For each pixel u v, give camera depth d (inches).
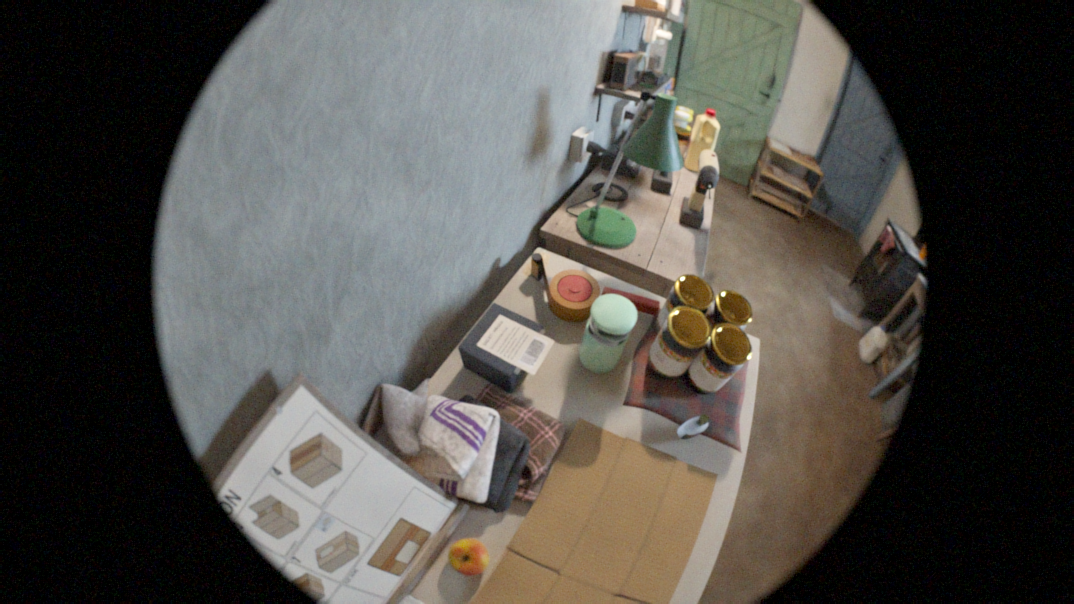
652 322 27.19
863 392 49.87
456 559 12.86
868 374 53.15
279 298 11.07
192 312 6.96
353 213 13.59
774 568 28.57
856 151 80.31
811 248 88.47
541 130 27.62
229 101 5.93
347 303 15.20
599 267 34.46
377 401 19.43
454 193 20.34
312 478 10.20
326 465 10.89
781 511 36.04
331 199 12.10
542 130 27.79
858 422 44.79
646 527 15.65
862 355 56.35
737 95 91.09
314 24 7.25
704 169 29.75
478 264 27.06
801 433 46.03
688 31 85.54
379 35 10.11
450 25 13.16
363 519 11.59
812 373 55.39
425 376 25.50
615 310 20.08
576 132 34.68
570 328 26.56
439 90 15.06
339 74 9.56
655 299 29.06
